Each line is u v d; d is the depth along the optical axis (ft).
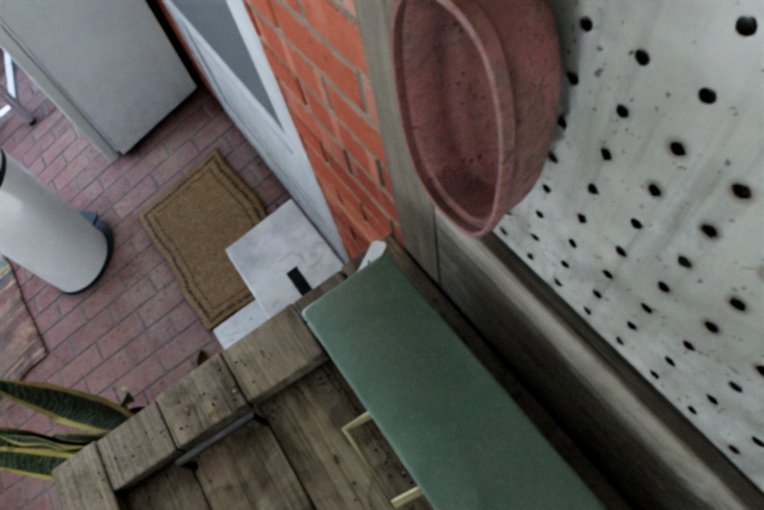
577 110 0.675
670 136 0.571
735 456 0.846
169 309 5.937
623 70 0.572
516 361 1.464
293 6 1.794
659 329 0.816
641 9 0.508
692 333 0.749
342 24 1.513
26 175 5.461
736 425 0.791
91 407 3.565
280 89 2.796
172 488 2.119
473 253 1.237
